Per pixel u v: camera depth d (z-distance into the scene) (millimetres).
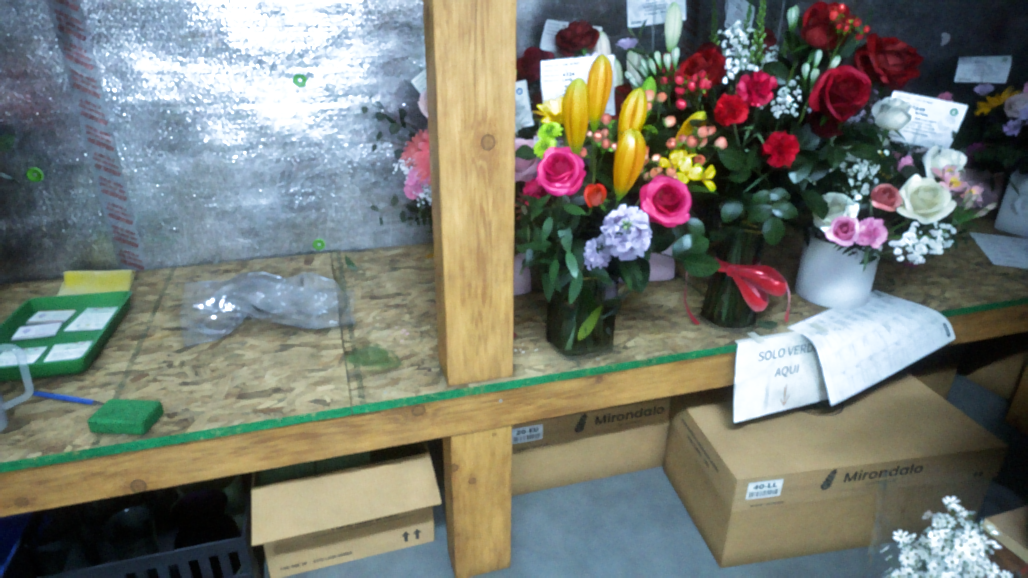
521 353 1258
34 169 1458
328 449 1122
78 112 1437
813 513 1368
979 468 1398
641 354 1260
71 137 1454
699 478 1461
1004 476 1668
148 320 1365
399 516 1386
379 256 1713
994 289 1564
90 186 1505
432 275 1601
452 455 1211
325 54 1543
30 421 1042
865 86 958
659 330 1351
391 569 1376
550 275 968
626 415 1572
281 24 1489
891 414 1488
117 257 1585
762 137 1079
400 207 1752
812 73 999
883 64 1063
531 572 1373
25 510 1001
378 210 1592
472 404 1175
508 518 1321
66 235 1532
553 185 943
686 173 948
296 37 1509
